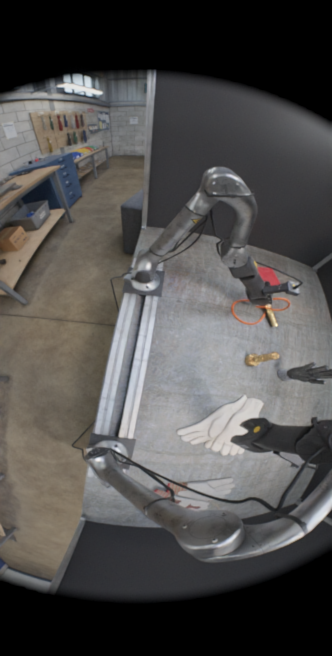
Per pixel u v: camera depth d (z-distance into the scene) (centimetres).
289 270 72.2
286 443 20.3
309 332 61.8
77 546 20.1
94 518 38.4
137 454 49.0
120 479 25.2
